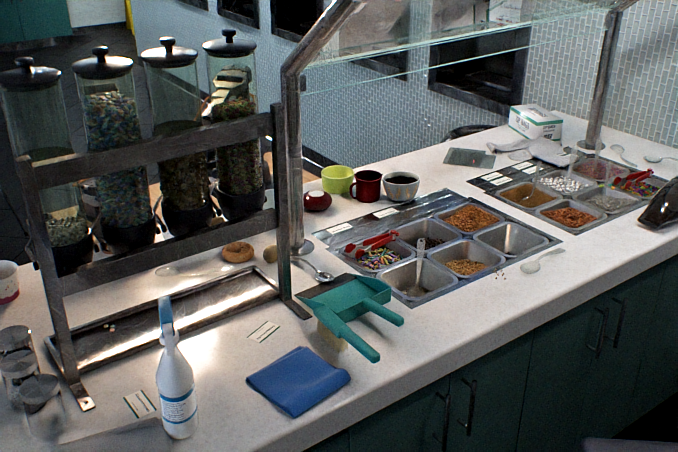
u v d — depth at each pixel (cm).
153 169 465.3
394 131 394.9
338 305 169.6
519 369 182.2
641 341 221.5
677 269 216.6
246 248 189.4
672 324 231.0
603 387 217.8
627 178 233.9
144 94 610.3
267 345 156.3
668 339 233.9
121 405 139.5
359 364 150.5
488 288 177.0
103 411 138.0
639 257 192.7
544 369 190.4
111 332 160.1
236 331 160.9
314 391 139.9
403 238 207.5
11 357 136.6
